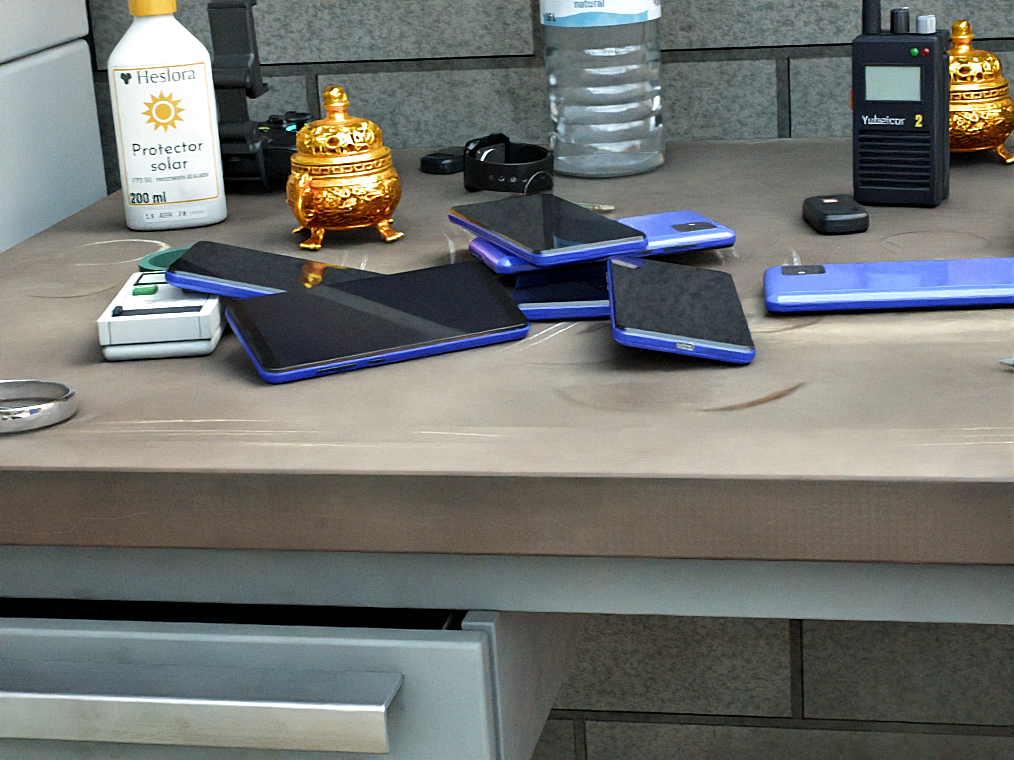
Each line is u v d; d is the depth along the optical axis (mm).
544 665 1018
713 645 1760
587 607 905
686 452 856
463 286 1068
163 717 895
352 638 904
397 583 921
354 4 1653
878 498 816
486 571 910
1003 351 970
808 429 875
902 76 1265
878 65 1269
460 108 1661
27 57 1565
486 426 908
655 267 1093
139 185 1358
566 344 1031
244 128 1448
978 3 1549
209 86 1354
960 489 808
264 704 882
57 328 1130
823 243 1210
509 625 936
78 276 1253
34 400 995
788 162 1462
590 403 932
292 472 869
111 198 1496
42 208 1582
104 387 1009
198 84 1346
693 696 1779
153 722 896
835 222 1225
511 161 1447
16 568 962
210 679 907
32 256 1318
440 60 1652
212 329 1051
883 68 1269
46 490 897
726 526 834
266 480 871
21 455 911
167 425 941
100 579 954
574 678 1799
